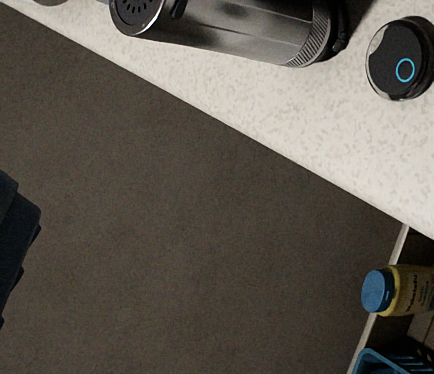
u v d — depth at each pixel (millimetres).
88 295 1124
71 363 1148
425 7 437
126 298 1162
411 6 444
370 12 462
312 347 1416
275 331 1351
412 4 443
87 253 1101
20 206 90
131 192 1106
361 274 1420
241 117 527
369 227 1390
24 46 954
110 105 1044
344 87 472
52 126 1010
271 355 1366
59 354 1131
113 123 1055
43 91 987
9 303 1060
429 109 433
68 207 1061
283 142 502
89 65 1009
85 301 1125
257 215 1242
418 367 1456
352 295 1427
